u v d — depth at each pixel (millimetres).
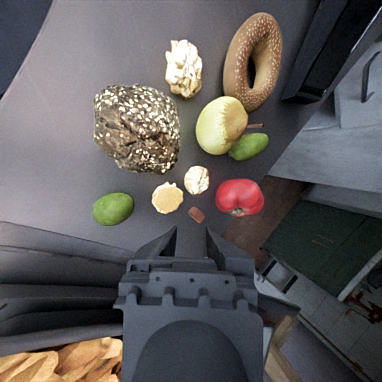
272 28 200
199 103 222
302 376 969
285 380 658
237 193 244
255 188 240
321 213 2010
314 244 1909
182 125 222
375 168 847
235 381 60
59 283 229
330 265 1738
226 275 77
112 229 233
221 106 175
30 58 146
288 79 274
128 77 176
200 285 79
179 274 79
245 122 170
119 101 154
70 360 191
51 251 206
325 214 1979
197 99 219
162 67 187
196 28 191
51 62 151
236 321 74
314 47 244
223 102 176
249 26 189
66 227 204
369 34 329
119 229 238
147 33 172
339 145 831
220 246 112
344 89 629
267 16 194
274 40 208
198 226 318
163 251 106
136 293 76
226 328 75
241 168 312
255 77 242
